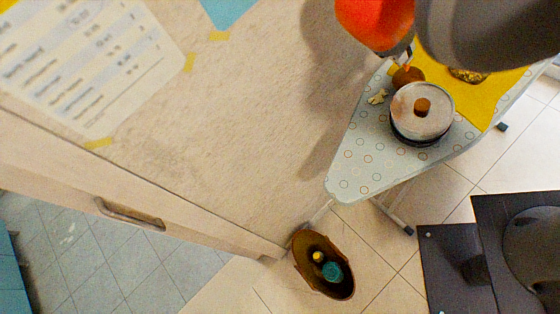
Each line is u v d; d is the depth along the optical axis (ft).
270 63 2.247
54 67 1.326
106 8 1.323
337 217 5.494
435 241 4.879
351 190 2.752
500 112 2.670
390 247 5.060
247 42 1.981
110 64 1.478
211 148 2.383
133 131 1.806
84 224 6.953
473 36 1.028
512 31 0.955
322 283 5.018
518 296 2.433
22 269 6.914
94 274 6.358
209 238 3.821
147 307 5.762
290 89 2.609
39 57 1.267
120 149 1.820
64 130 1.526
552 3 0.878
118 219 2.316
